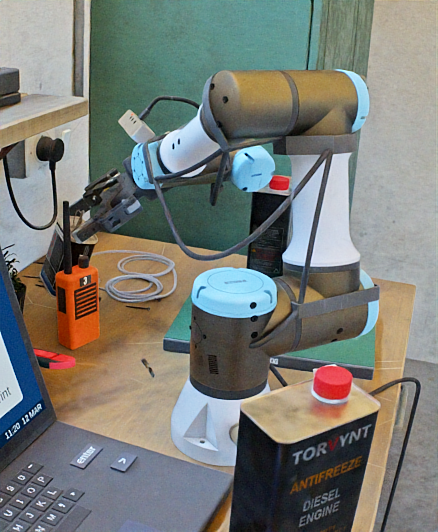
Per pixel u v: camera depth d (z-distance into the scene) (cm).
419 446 202.0
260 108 69.7
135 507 68.7
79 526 65.5
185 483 72.6
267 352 76.2
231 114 69.6
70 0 122.3
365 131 223.7
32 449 76.0
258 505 57.0
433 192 224.4
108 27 129.8
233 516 61.3
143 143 89.5
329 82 73.7
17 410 75.1
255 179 94.1
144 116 98.7
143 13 126.7
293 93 71.3
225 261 133.3
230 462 78.1
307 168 76.3
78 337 99.8
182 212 140.7
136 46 129.7
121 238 141.6
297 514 57.2
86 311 99.3
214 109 71.3
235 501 60.4
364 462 59.3
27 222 113.8
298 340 77.3
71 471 73.1
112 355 99.6
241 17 121.5
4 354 74.0
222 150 73.1
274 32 120.9
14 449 74.1
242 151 92.5
